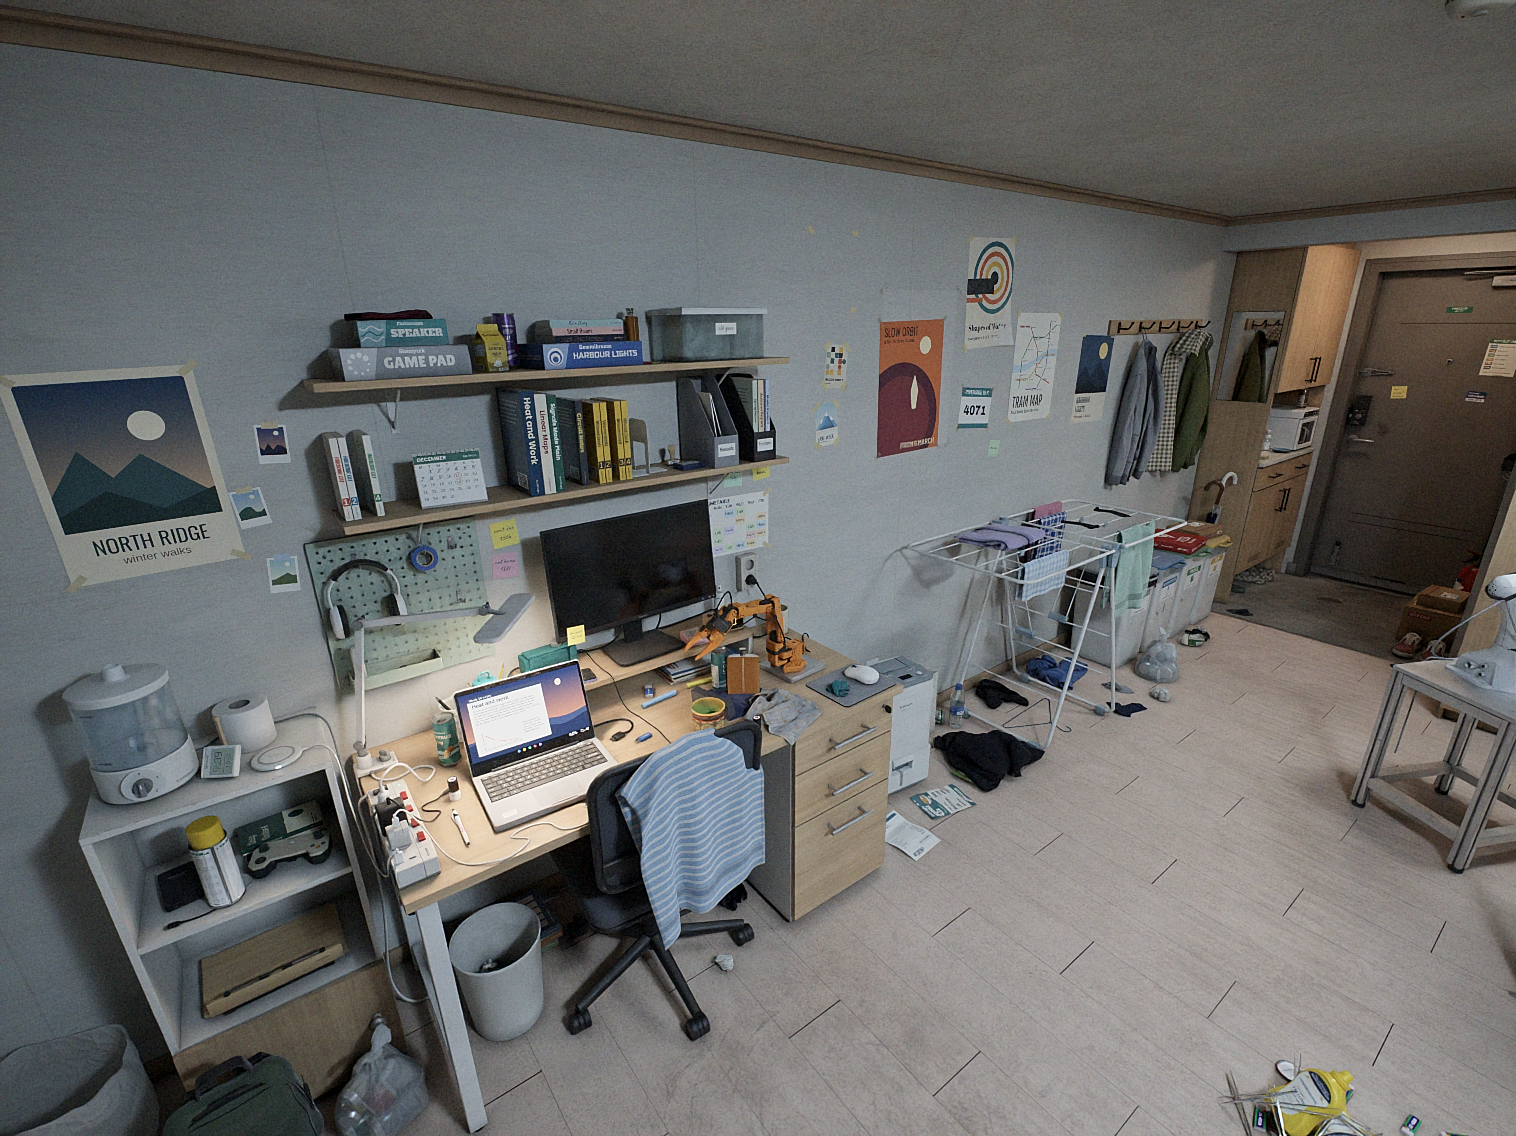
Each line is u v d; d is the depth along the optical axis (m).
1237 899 2.219
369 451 1.534
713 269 2.084
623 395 2.017
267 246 1.451
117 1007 1.644
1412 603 3.962
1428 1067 1.697
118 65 1.253
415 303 1.642
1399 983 1.918
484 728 1.693
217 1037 1.501
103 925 1.585
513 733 1.728
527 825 1.537
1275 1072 1.700
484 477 1.843
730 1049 1.792
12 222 1.226
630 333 1.871
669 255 1.990
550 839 1.493
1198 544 3.915
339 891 1.877
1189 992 1.914
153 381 1.397
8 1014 1.518
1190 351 3.759
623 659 2.038
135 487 1.423
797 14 1.262
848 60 1.490
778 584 2.574
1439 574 4.469
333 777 1.518
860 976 1.989
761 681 2.142
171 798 1.387
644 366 1.813
